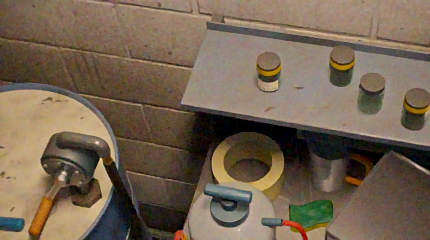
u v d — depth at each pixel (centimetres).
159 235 268.4
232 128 199.8
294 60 160.5
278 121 152.1
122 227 191.5
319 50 161.6
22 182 184.4
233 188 150.9
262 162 195.5
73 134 158.4
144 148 228.1
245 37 165.6
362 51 160.3
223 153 188.4
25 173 185.9
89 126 192.8
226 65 161.3
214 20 166.0
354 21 158.5
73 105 197.3
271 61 150.8
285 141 198.1
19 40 198.4
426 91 143.2
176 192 246.6
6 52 204.3
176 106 204.0
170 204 256.1
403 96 152.6
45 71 207.0
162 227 273.1
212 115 203.4
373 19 156.9
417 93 143.1
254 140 189.9
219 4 165.4
